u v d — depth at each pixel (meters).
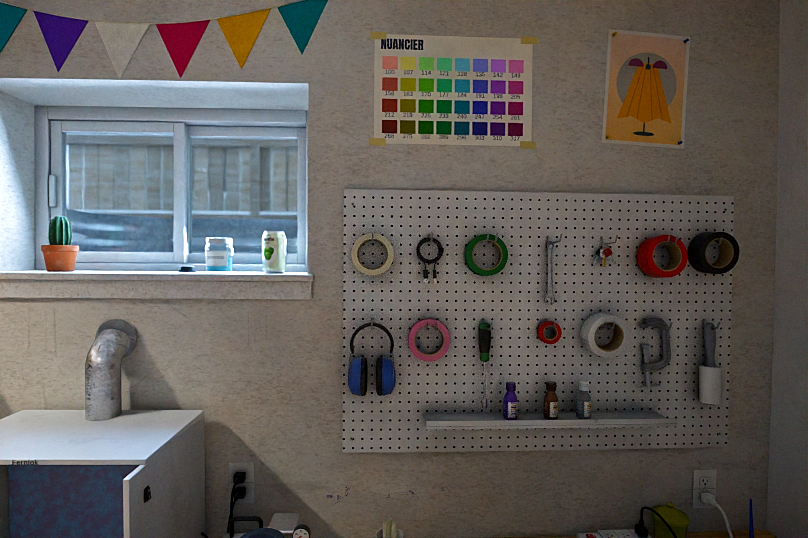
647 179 1.255
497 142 1.233
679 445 1.254
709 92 1.258
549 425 1.136
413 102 1.220
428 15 1.218
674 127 1.254
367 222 1.202
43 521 1.099
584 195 1.226
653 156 1.255
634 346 1.242
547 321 1.203
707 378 1.207
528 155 1.239
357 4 1.209
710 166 1.263
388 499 1.243
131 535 0.838
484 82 1.228
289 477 1.230
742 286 1.275
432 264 1.212
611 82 1.243
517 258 1.222
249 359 1.218
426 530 1.250
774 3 1.261
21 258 1.342
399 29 1.216
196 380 1.213
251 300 1.214
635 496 1.275
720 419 1.258
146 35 1.186
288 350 1.222
